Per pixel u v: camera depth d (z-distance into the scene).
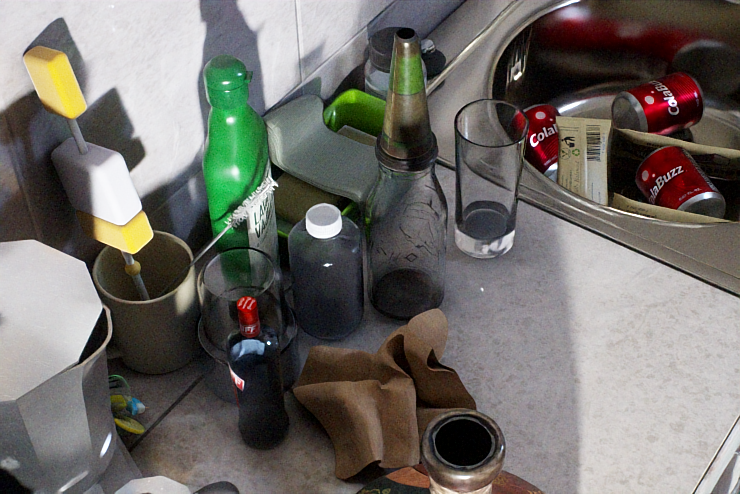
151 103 1.005
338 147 1.182
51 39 0.878
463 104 1.295
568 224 1.165
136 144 1.010
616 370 1.044
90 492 0.831
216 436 1.005
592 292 1.105
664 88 1.441
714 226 1.166
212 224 1.008
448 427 0.747
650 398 1.023
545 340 1.068
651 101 1.429
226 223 0.996
